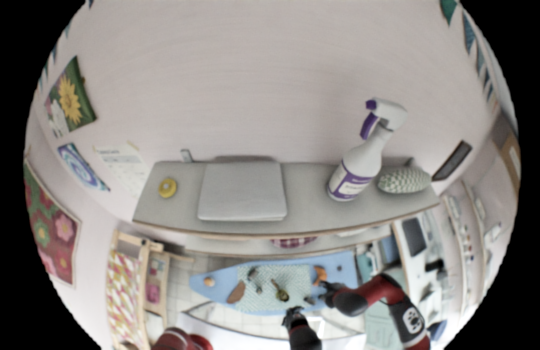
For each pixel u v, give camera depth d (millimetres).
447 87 189
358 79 235
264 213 278
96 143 286
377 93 254
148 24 120
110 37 96
